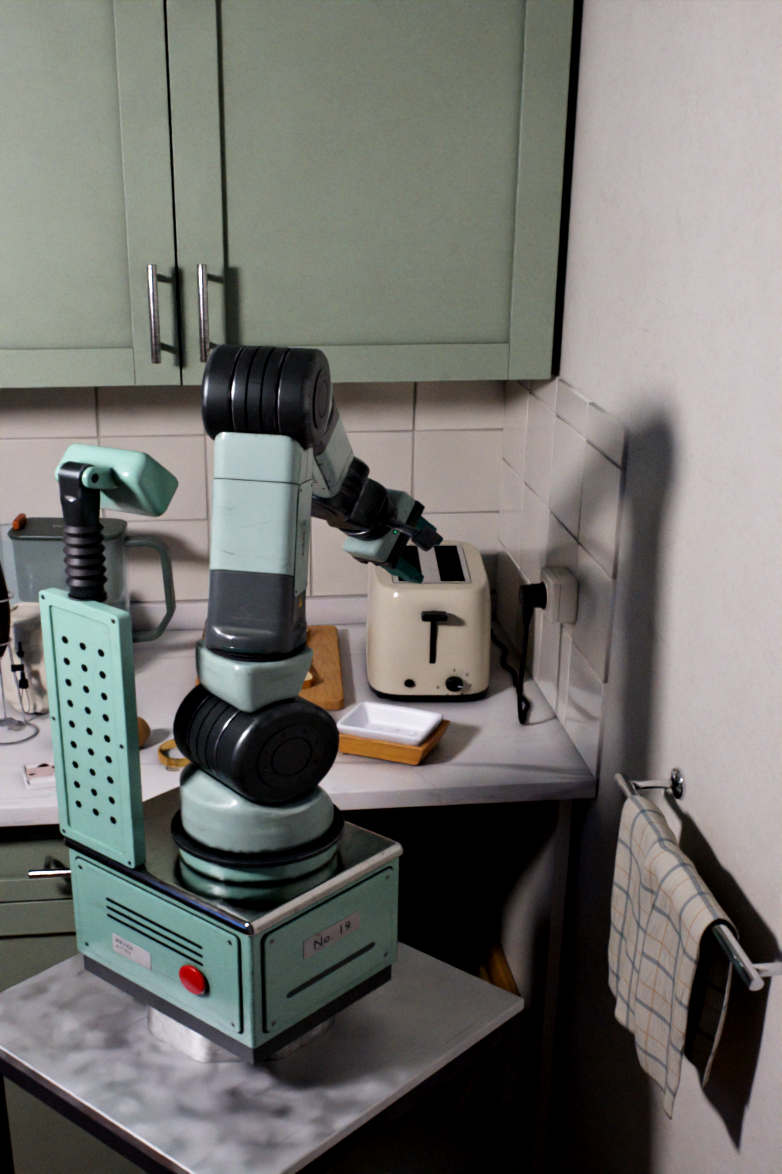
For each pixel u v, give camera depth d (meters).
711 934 1.309
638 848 1.430
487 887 2.383
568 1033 2.027
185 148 1.741
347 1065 1.450
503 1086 1.579
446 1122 2.189
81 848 1.441
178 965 1.393
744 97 1.262
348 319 1.855
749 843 1.326
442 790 1.795
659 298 1.508
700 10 1.357
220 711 1.345
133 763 1.348
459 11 1.721
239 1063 1.452
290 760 1.342
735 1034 1.383
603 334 1.713
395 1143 2.188
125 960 1.453
